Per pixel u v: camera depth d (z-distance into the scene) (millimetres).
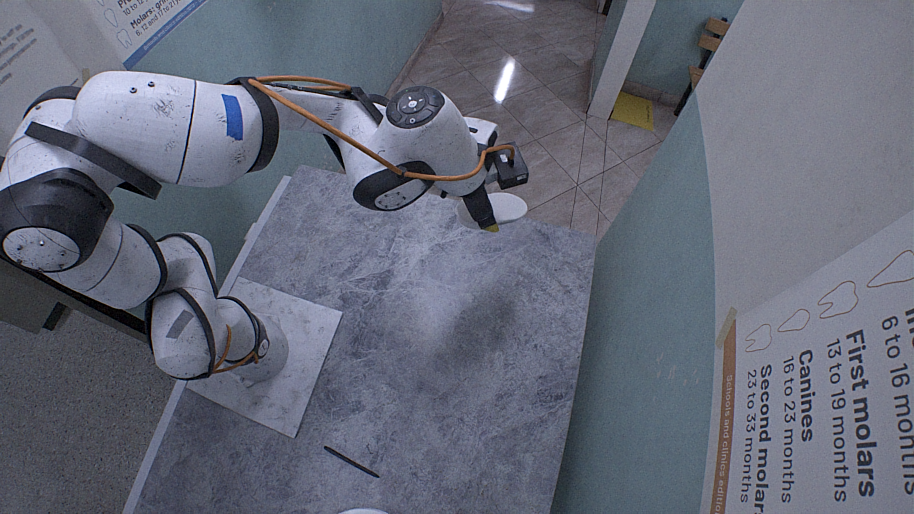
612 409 754
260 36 1184
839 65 309
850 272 263
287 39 1331
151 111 286
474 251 1027
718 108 610
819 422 250
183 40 886
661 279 716
